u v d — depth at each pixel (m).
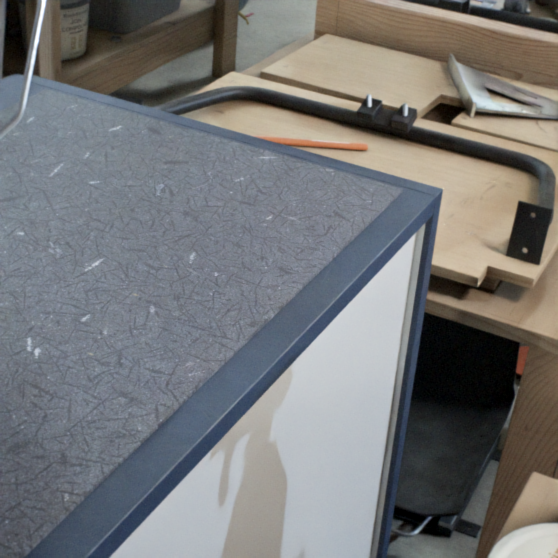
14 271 0.853
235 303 0.838
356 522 1.138
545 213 1.198
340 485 1.051
